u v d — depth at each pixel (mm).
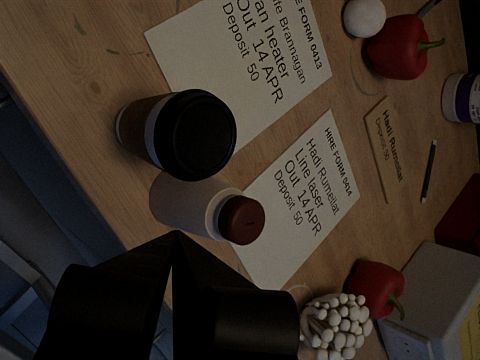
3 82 322
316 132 527
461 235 760
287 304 97
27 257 1199
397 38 516
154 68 379
